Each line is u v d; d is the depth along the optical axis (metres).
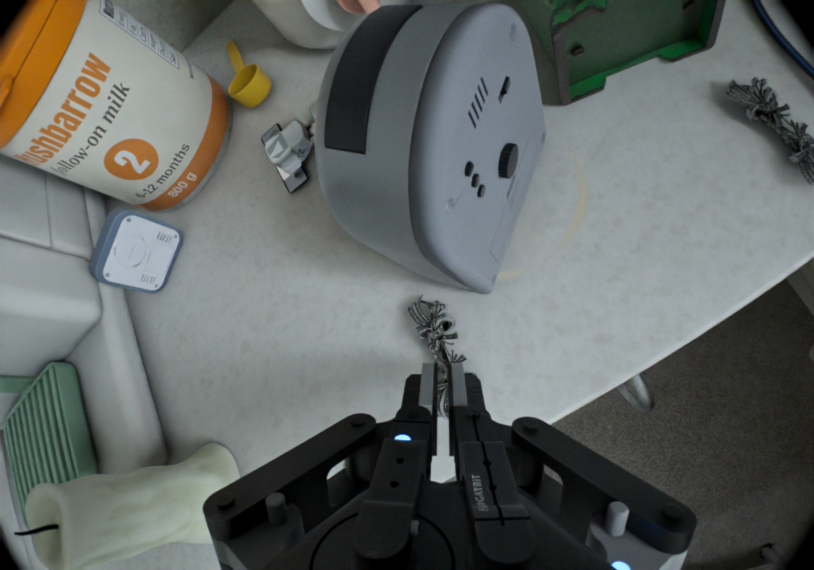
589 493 0.106
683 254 0.181
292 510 0.109
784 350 0.789
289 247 0.275
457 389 0.157
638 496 0.099
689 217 0.183
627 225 0.194
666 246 0.185
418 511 0.100
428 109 0.114
